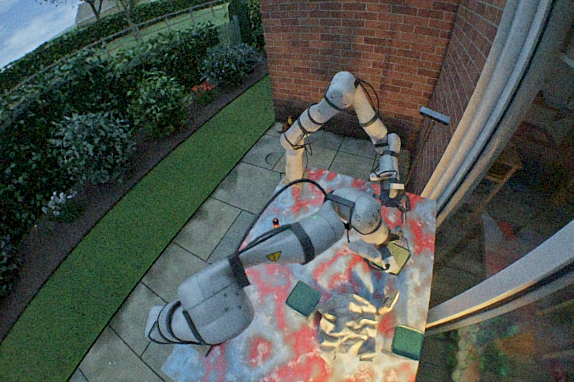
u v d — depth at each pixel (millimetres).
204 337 263
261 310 831
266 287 893
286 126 2821
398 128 2342
